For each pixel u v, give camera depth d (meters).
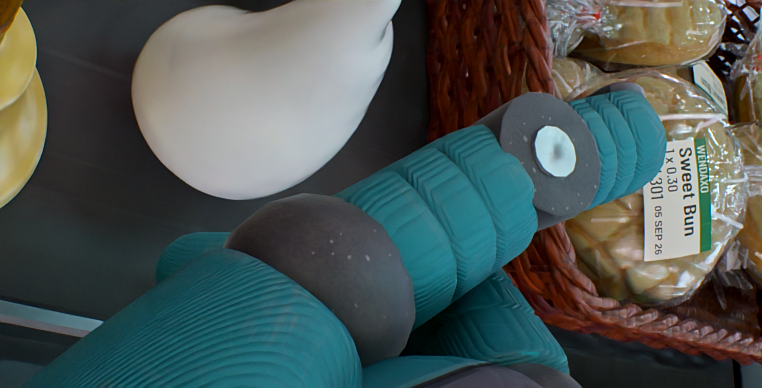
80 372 0.065
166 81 0.252
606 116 0.108
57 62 0.281
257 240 0.080
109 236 0.277
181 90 0.249
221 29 0.252
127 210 0.284
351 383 0.074
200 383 0.064
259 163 0.257
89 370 0.065
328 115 0.253
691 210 0.319
